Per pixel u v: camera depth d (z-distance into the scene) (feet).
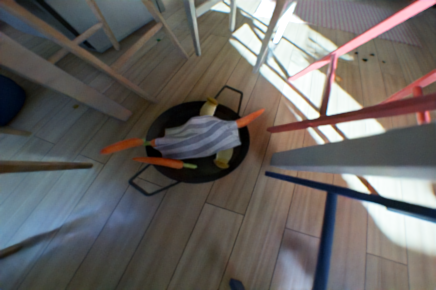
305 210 1.037
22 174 1.136
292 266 0.886
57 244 0.925
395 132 0.337
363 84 1.621
